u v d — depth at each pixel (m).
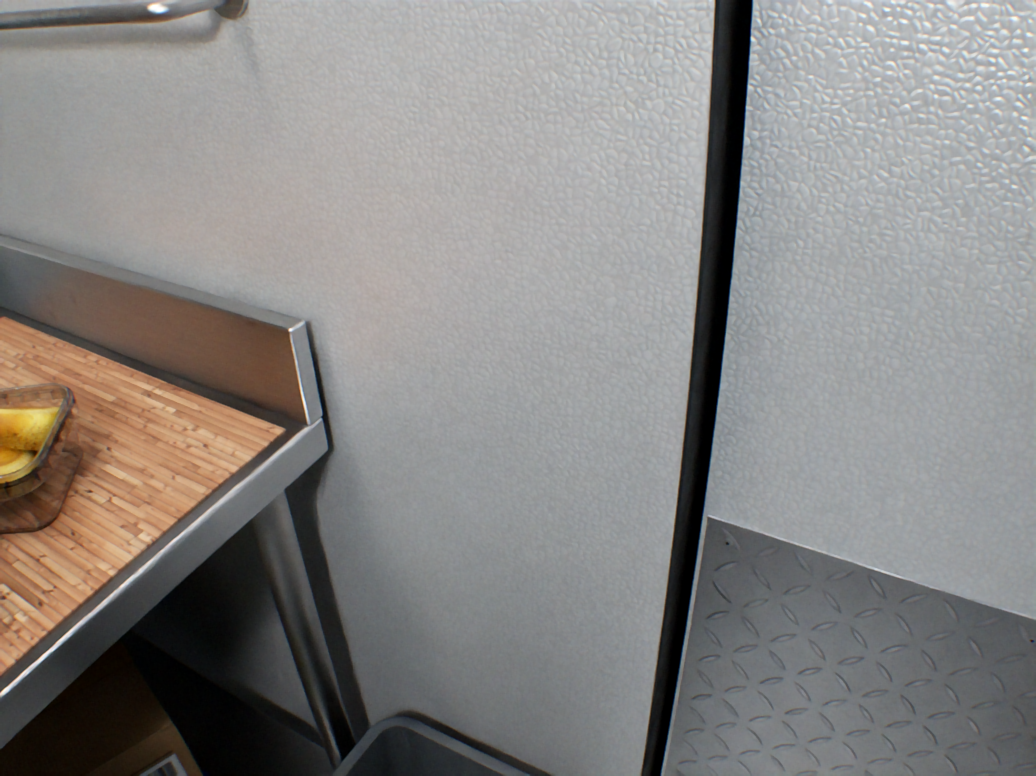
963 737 0.650
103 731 0.949
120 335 0.865
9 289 0.961
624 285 0.561
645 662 0.754
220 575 1.117
